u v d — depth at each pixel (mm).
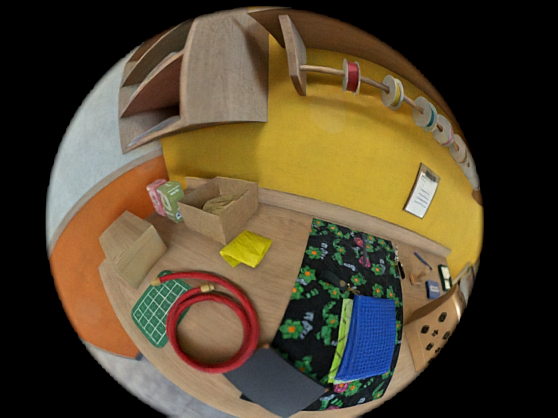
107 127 182
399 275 243
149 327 154
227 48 81
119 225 258
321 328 188
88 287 185
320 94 228
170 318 178
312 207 440
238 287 265
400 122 161
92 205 249
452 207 138
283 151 381
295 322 203
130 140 247
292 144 356
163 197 362
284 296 250
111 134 226
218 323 201
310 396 67
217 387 92
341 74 118
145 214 585
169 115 343
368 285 244
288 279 281
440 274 172
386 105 122
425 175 187
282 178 440
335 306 220
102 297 268
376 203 346
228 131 395
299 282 270
